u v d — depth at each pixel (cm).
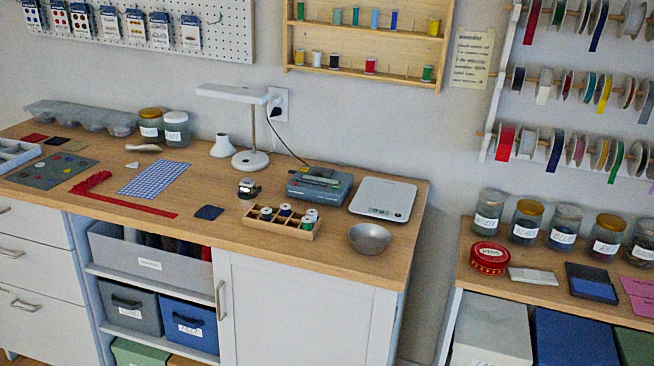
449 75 137.8
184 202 135.7
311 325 128.8
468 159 147.5
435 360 163.9
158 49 159.7
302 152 164.2
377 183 147.4
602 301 121.6
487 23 128.7
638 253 133.5
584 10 110.2
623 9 112.8
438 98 141.8
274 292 127.4
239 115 165.1
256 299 130.7
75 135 171.6
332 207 137.2
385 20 135.5
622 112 128.6
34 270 155.9
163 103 172.4
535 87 126.3
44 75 183.2
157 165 154.2
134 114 178.7
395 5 132.9
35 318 168.9
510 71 132.4
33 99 190.5
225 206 134.9
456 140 145.9
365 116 151.3
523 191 146.9
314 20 141.2
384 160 156.3
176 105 171.1
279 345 136.4
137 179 145.6
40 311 165.8
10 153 155.3
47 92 186.7
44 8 166.0
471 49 132.6
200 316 148.1
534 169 142.8
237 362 145.7
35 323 170.4
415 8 131.6
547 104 133.4
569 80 119.2
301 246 120.2
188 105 169.6
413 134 149.2
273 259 118.7
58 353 174.9
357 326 123.9
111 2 157.0
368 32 133.1
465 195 153.3
